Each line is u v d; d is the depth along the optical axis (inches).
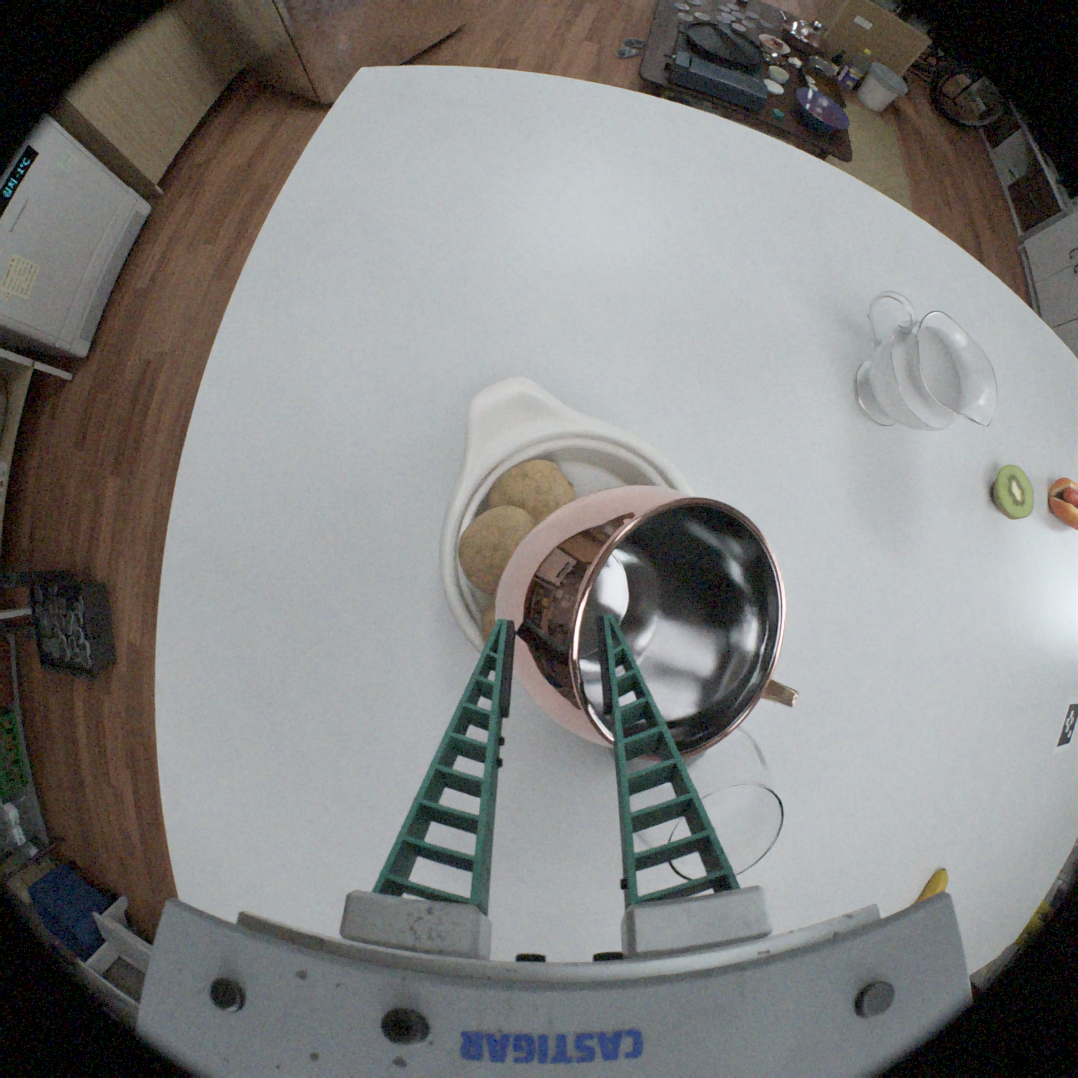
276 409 13.26
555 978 2.24
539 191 13.49
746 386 13.65
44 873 39.94
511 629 5.57
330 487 13.31
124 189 38.05
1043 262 44.25
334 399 13.32
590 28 48.96
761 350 13.67
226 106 47.25
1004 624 14.04
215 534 13.20
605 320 13.54
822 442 13.73
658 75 36.11
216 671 13.19
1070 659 14.31
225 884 13.13
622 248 13.56
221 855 13.14
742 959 2.14
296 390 13.28
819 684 13.73
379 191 13.34
